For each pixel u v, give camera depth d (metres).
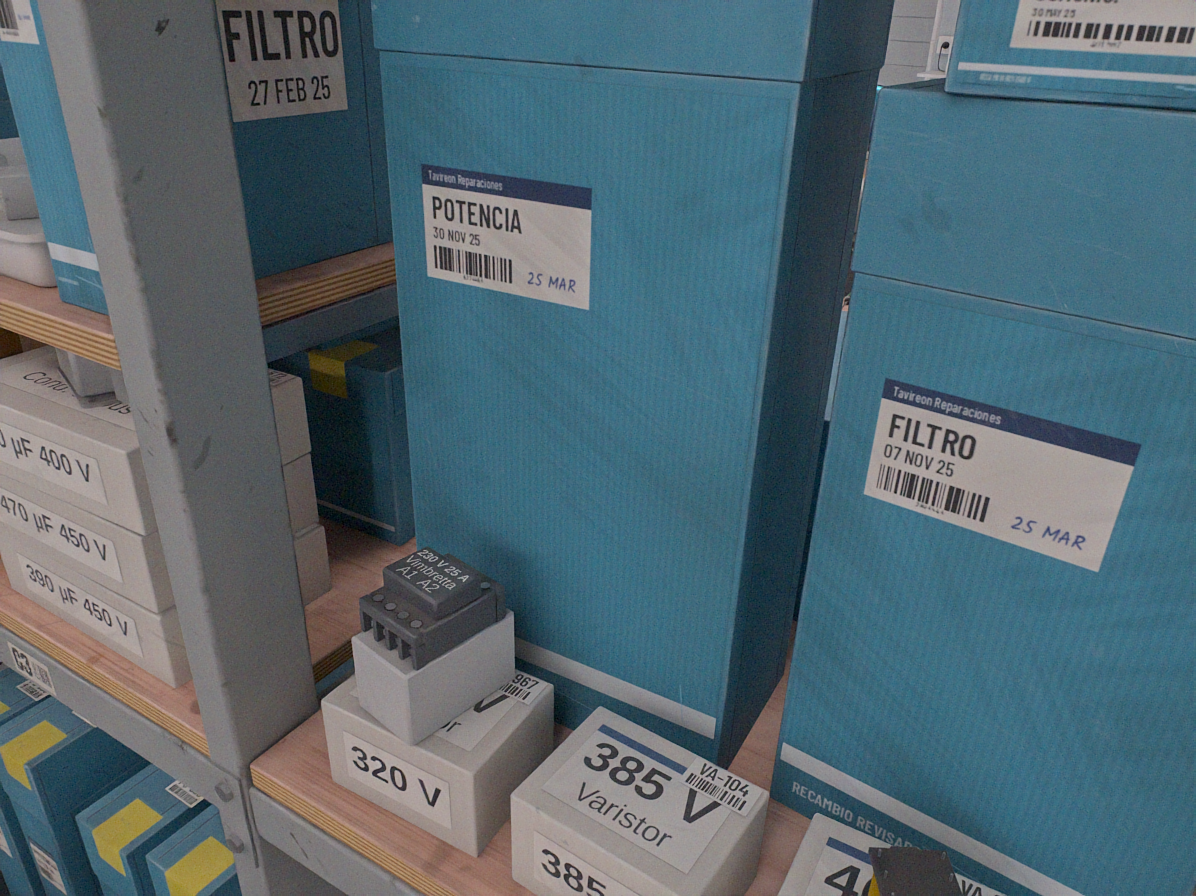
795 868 0.393
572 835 0.407
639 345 0.413
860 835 0.410
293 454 0.606
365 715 0.467
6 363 0.600
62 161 0.406
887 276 0.357
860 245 0.359
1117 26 0.285
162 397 0.408
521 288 0.434
